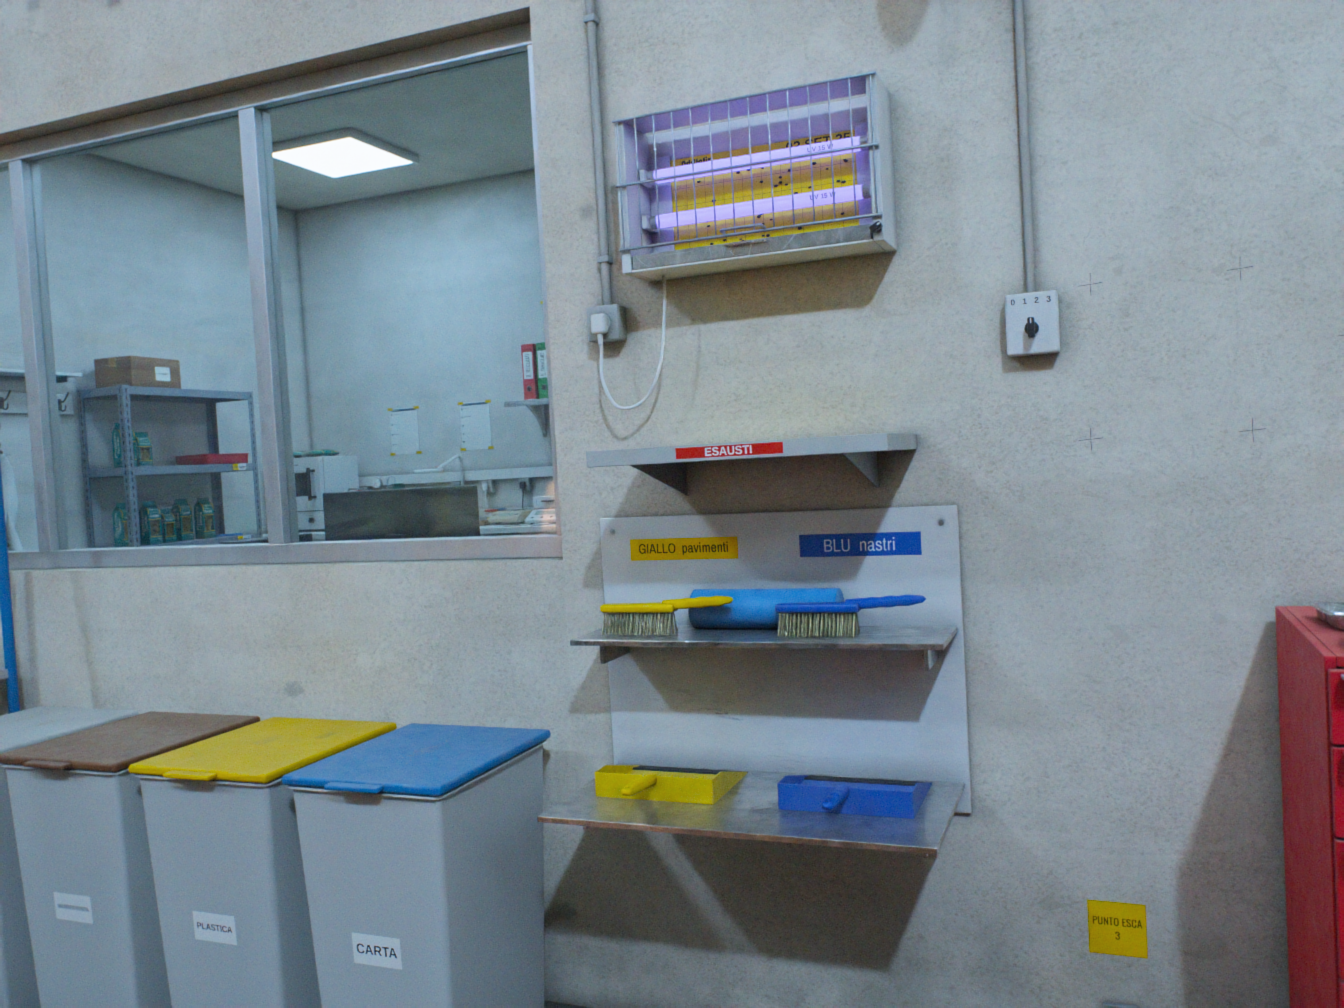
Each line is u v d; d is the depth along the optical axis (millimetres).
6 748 2459
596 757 2377
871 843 1779
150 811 2241
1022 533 2018
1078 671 1994
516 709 2447
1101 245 1940
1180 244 1893
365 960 2066
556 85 2325
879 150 1950
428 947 2008
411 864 2004
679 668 2279
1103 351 1949
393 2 2467
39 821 2369
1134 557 1948
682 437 2261
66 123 2910
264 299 2739
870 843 1780
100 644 2922
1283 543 1859
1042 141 1968
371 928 2053
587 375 2335
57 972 2394
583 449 2348
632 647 2317
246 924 2171
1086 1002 2020
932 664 1995
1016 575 2026
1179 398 1907
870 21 2071
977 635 2058
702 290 2227
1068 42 1943
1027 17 1966
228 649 2755
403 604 2546
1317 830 1520
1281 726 1821
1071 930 2023
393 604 2557
